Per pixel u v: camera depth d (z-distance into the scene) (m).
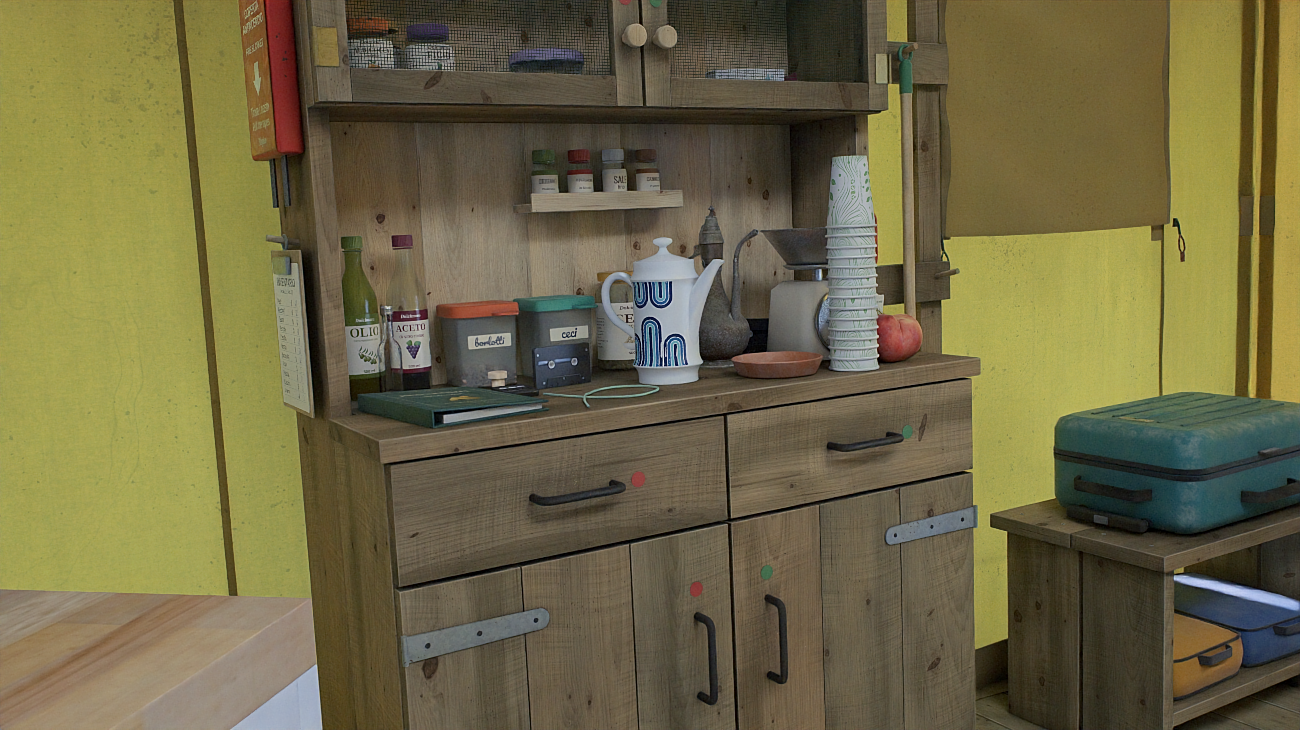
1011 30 2.538
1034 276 2.699
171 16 1.699
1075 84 2.651
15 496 1.641
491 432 1.466
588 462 1.551
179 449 1.750
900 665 1.884
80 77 1.642
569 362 1.800
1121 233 2.849
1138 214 2.824
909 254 2.289
